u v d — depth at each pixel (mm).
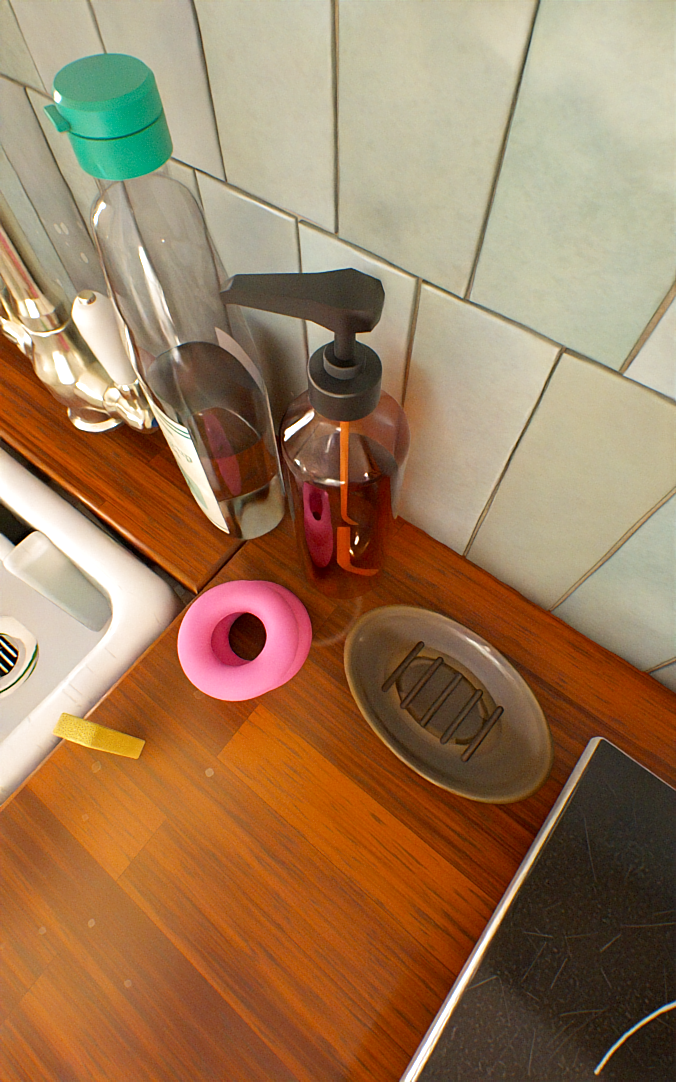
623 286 183
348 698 354
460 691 340
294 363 350
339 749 340
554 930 244
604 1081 221
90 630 557
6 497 437
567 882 252
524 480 289
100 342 326
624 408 218
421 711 335
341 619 378
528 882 252
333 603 383
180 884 309
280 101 216
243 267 310
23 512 431
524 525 319
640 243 171
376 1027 279
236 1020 282
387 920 300
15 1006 286
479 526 357
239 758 339
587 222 176
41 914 304
